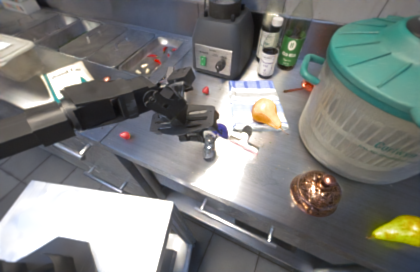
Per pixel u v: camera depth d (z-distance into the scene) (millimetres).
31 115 212
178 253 1018
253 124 561
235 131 579
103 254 483
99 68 796
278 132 572
